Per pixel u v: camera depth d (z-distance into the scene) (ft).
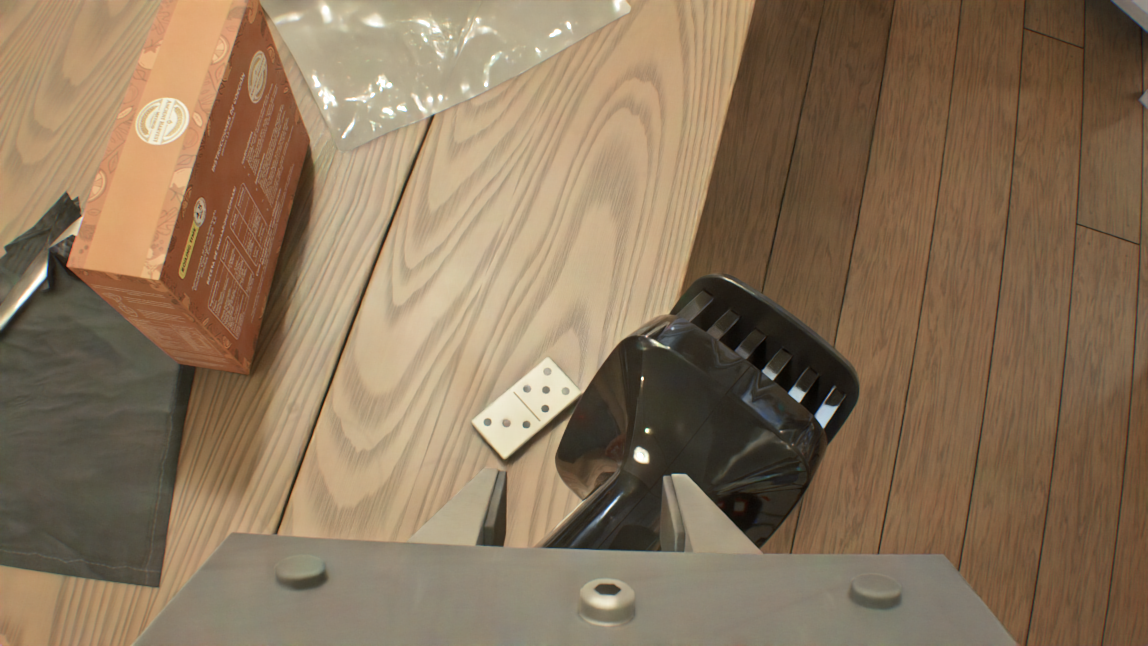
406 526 1.363
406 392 1.428
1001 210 5.275
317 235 1.506
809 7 5.675
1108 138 5.485
